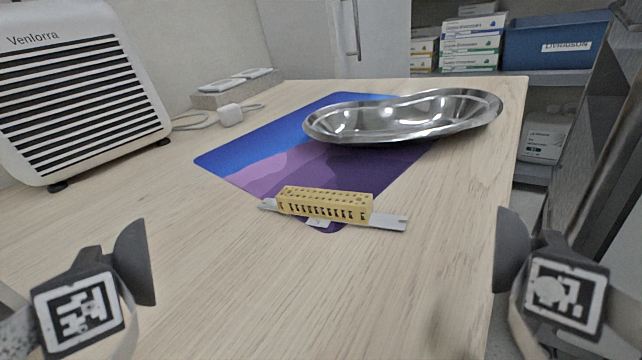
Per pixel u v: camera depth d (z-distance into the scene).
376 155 0.328
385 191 0.270
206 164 0.385
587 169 0.520
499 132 0.331
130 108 0.422
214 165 0.378
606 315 0.081
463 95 0.373
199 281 0.213
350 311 0.172
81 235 0.292
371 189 0.272
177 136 0.517
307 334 0.165
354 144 0.331
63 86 0.361
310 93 0.618
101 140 0.404
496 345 0.809
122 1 0.524
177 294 0.206
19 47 0.325
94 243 0.277
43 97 0.350
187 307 0.195
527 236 0.113
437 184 0.266
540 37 1.031
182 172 0.382
